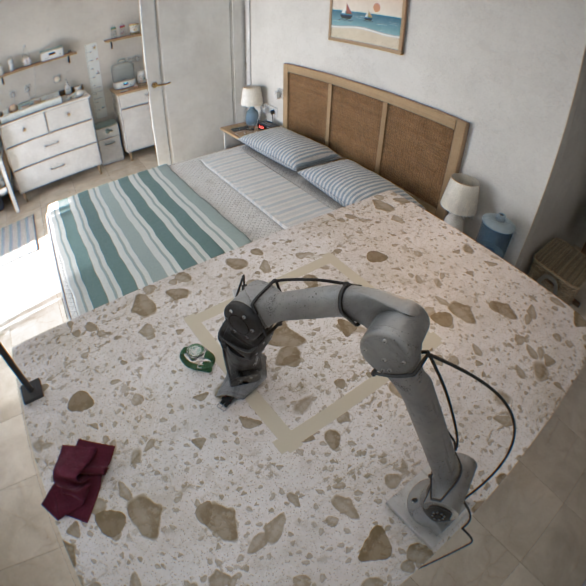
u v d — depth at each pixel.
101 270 1.676
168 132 3.109
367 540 0.615
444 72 1.690
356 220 1.407
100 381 0.862
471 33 1.455
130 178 2.369
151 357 0.927
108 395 0.834
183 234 1.890
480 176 1.795
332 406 0.842
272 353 0.951
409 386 0.454
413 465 0.731
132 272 1.668
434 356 0.444
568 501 1.381
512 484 1.496
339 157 2.490
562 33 1.102
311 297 0.482
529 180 1.566
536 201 1.577
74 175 3.808
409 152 2.087
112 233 1.900
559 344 0.969
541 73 1.278
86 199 2.185
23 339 2.075
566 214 2.070
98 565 0.540
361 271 1.191
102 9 3.063
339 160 2.371
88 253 1.772
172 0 2.392
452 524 0.617
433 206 2.104
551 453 1.592
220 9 2.657
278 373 0.907
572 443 1.617
